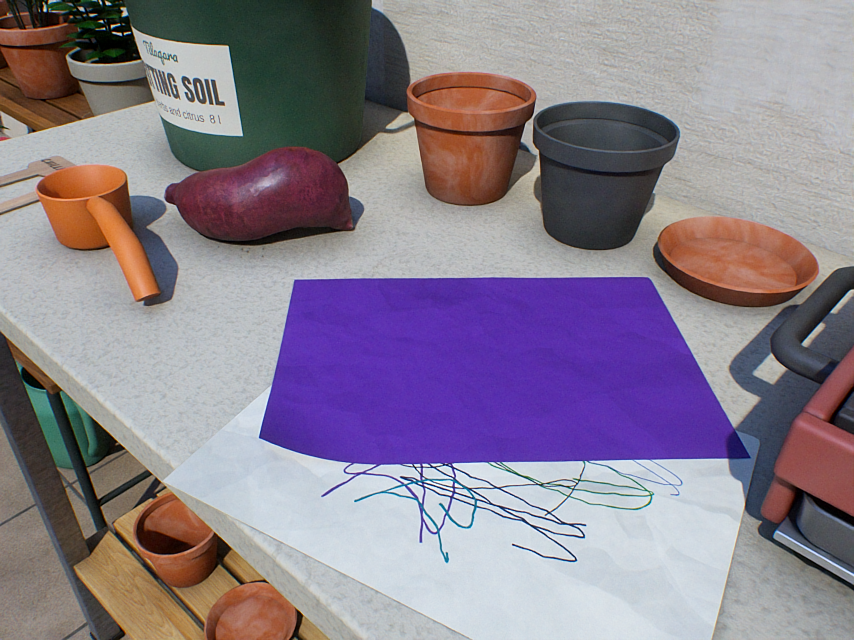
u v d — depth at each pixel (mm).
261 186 601
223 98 702
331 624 363
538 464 433
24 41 1294
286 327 544
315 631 1032
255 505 405
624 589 364
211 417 464
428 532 391
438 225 683
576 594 361
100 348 521
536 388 489
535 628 346
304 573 370
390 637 342
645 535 392
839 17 587
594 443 447
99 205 579
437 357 515
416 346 526
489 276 609
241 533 397
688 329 550
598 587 365
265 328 544
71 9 1059
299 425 452
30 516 1468
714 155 704
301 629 1034
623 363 514
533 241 660
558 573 371
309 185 610
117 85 1148
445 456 436
